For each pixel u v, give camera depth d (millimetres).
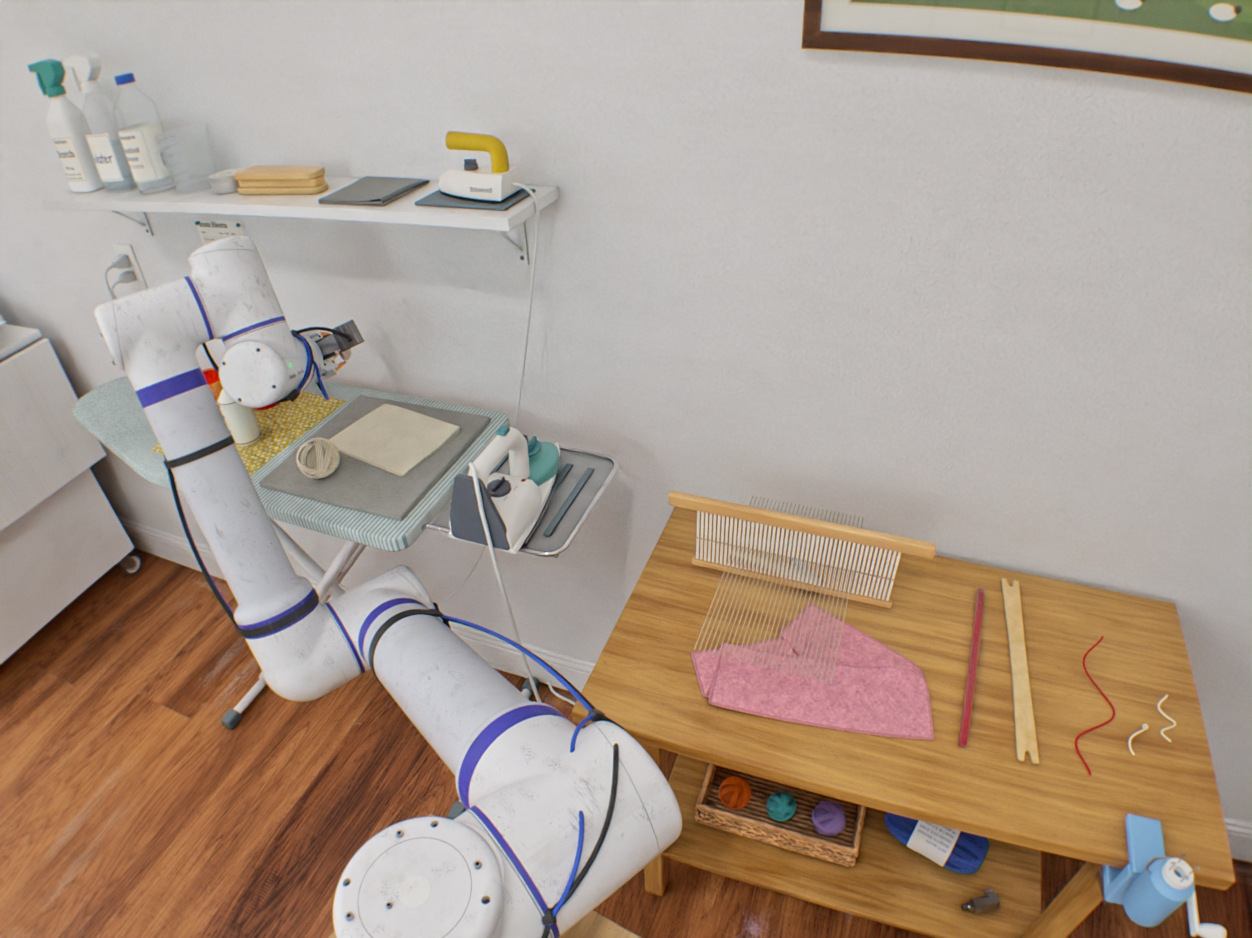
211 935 1436
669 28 944
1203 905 1387
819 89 925
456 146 1045
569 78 1030
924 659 1090
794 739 992
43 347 1829
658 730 1013
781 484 1326
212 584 1097
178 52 1223
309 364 1124
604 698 1059
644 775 735
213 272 1009
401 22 1061
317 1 1082
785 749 980
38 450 1868
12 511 1822
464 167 1064
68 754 1790
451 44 1057
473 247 1260
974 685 1046
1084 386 1024
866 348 1117
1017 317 1005
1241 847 1429
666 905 1494
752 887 1517
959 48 820
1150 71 755
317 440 1206
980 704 1019
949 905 1262
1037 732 975
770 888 1319
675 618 1178
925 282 1025
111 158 1277
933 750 965
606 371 1317
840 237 1032
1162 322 931
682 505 1160
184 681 1994
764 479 1333
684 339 1222
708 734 1004
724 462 1343
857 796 925
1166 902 726
